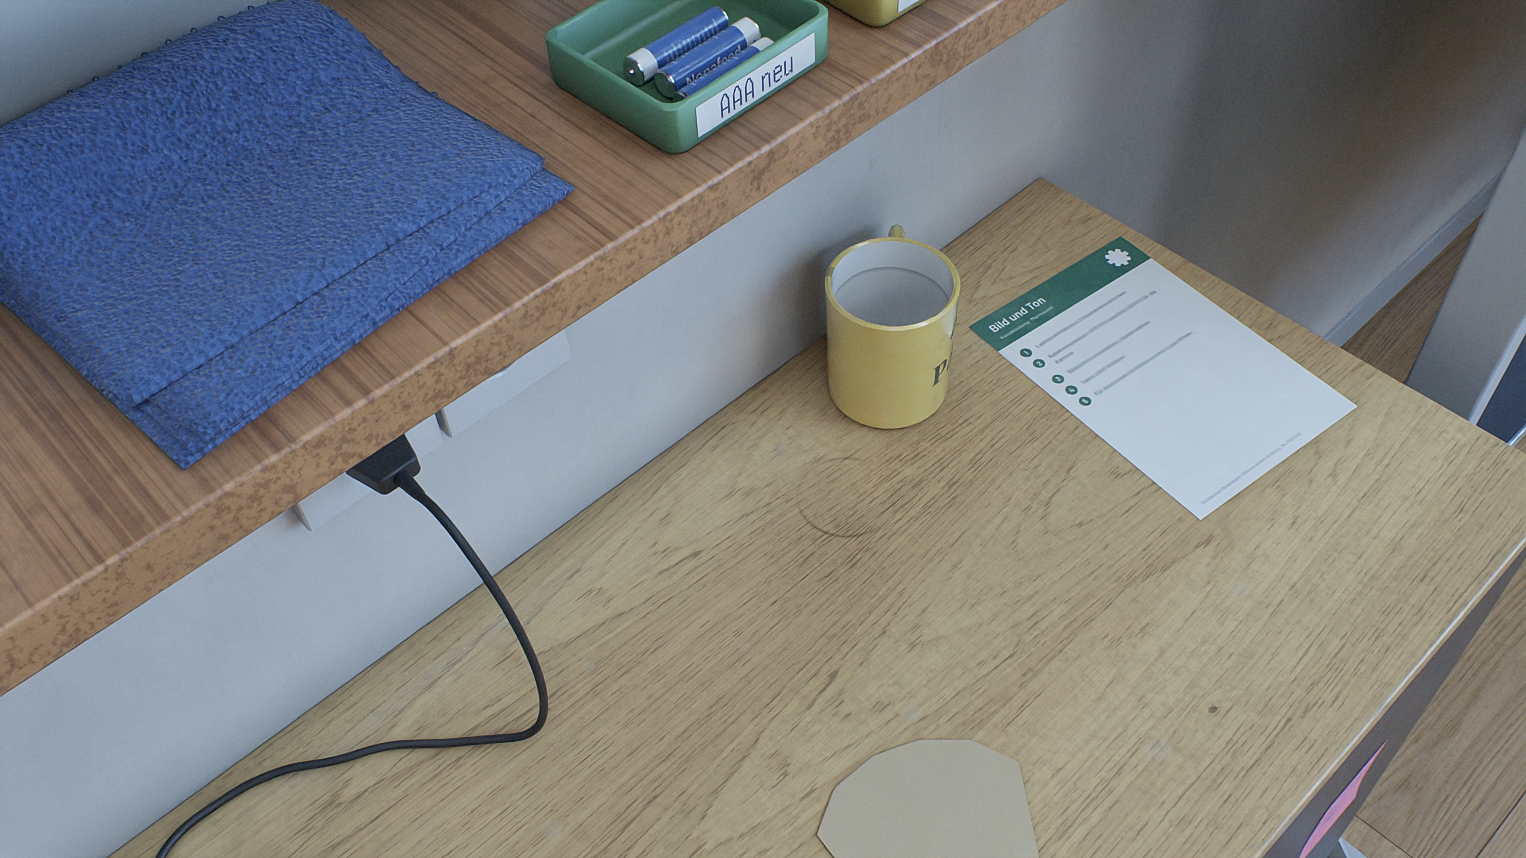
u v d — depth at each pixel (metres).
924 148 0.923
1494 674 1.670
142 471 0.382
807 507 0.866
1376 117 1.567
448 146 0.453
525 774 0.756
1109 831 0.724
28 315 0.419
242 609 0.704
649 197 0.449
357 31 0.481
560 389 0.789
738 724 0.771
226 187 0.440
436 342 0.410
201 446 0.381
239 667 0.726
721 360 0.890
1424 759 1.603
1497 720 1.632
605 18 0.491
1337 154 1.541
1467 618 0.844
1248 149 1.341
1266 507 0.855
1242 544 0.837
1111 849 0.718
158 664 0.683
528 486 0.818
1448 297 0.914
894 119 0.878
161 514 0.372
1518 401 1.203
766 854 0.722
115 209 0.430
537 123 0.476
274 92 0.458
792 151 0.475
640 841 0.729
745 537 0.853
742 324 0.884
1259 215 1.469
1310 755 0.748
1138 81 1.093
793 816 0.735
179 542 0.376
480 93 0.488
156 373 0.390
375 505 0.732
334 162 0.446
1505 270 0.872
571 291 0.434
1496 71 1.817
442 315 0.417
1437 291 2.087
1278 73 1.289
